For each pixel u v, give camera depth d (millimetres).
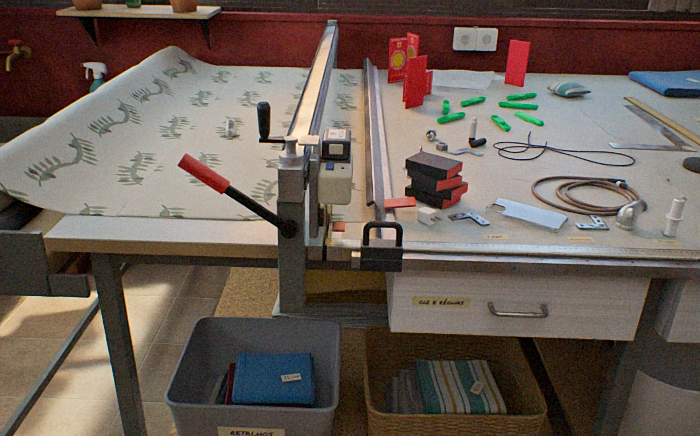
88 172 1350
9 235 1127
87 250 1105
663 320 1174
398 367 1754
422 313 1157
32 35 2514
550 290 1123
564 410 1690
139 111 1755
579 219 1199
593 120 1831
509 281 1118
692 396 1323
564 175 1414
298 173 962
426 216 1156
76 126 1500
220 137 1615
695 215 1225
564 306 1137
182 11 2281
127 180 1340
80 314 2370
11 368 2077
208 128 1684
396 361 1750
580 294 1124
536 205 1257
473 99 1976
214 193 1277
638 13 2421
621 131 1734
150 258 1183
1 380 2022
